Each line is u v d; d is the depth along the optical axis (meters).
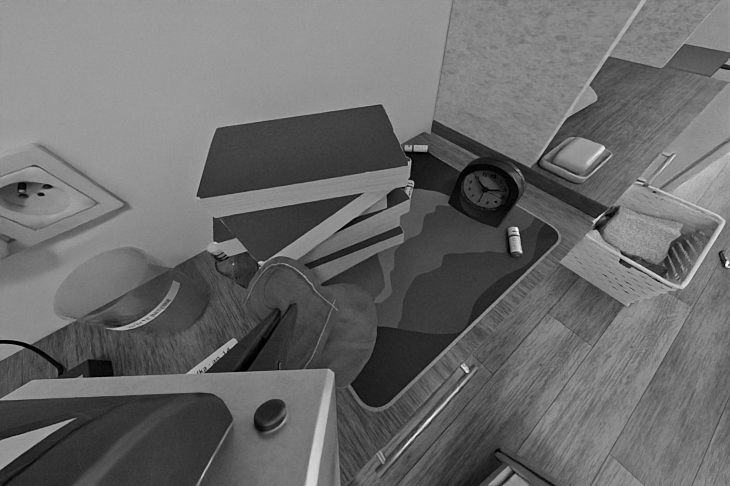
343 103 0.361
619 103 0.524
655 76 0.583
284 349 0.104
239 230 0.204
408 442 0.304
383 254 0.357
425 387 0.261
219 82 0.252
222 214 0.212
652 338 1.022
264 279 0.156
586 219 0.377
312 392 0.054
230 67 0.250
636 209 1.294
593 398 0.916
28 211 0.226
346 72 0.332
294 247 0.201
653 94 0.538
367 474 0.827
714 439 0.834
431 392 0.258
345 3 0.276
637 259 1.084
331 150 0.220
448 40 0.399
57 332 0.316
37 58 0.177
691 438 0.839
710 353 0.981
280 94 0.298
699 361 0.967
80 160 0.226
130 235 0.297
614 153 0.432
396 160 0.208
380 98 0.398
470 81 0.411
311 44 0.282
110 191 0.256
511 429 0.876
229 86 0.260
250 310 0.241
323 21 0.274
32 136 0.199
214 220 0.245
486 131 0.444
